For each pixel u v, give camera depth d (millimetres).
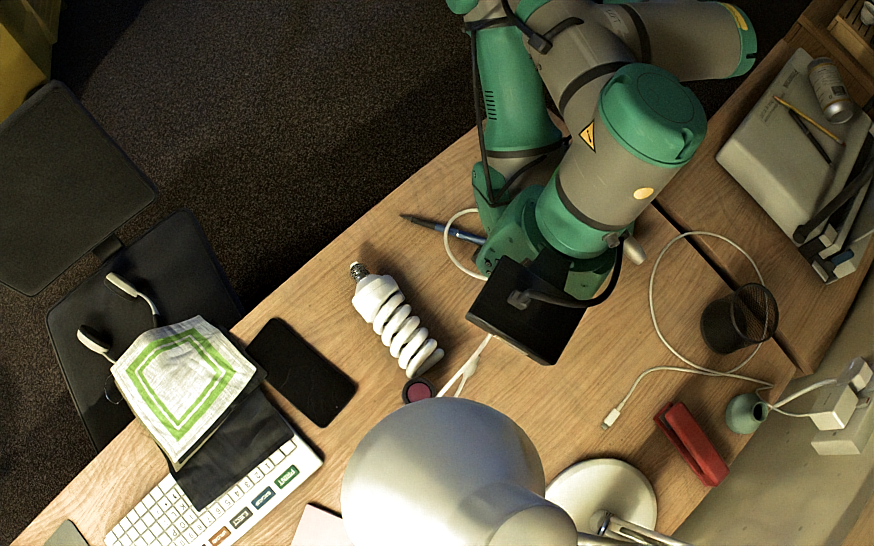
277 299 709
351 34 1742
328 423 654
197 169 1597
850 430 459
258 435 639
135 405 661
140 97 1695
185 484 618
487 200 549
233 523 606
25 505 1271
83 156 765
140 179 919
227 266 1501
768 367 670
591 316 698
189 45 1759
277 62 1713
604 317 697
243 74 1703
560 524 221
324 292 711
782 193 673
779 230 733
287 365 674
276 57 1720
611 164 279
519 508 219
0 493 1276
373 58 1707
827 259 653
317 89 1673
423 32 1740
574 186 315
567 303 311
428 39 1730
